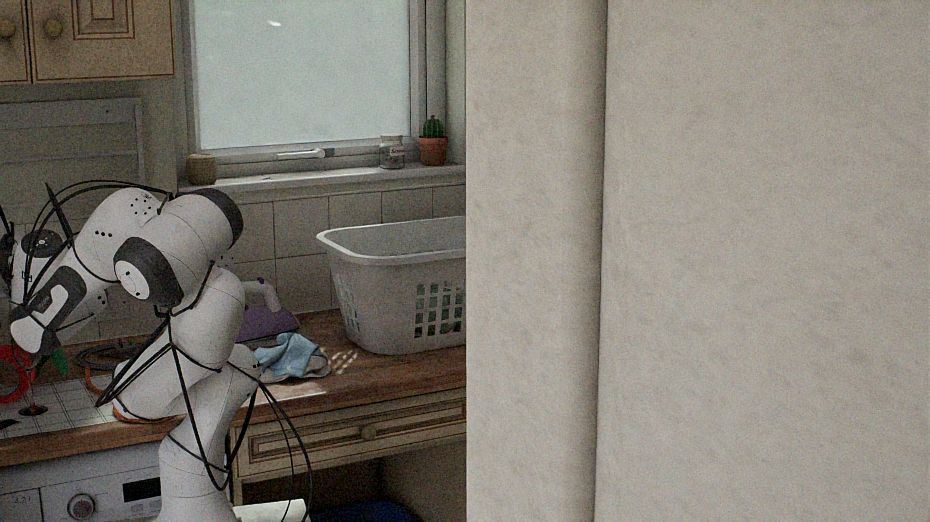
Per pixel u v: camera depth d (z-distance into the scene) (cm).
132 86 271.1
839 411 41.4
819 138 40.8
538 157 57.4
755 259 44.5
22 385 234.6
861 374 40.2
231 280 174.4
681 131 47.7
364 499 322.9
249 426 239.0
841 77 39.5
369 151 316.2
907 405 38.5
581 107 54.2
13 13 226.0
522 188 59.1
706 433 48.4
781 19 41.8
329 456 249.4
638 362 52.3
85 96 266.4
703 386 48.3
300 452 246.1
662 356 50.6
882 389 39.4
